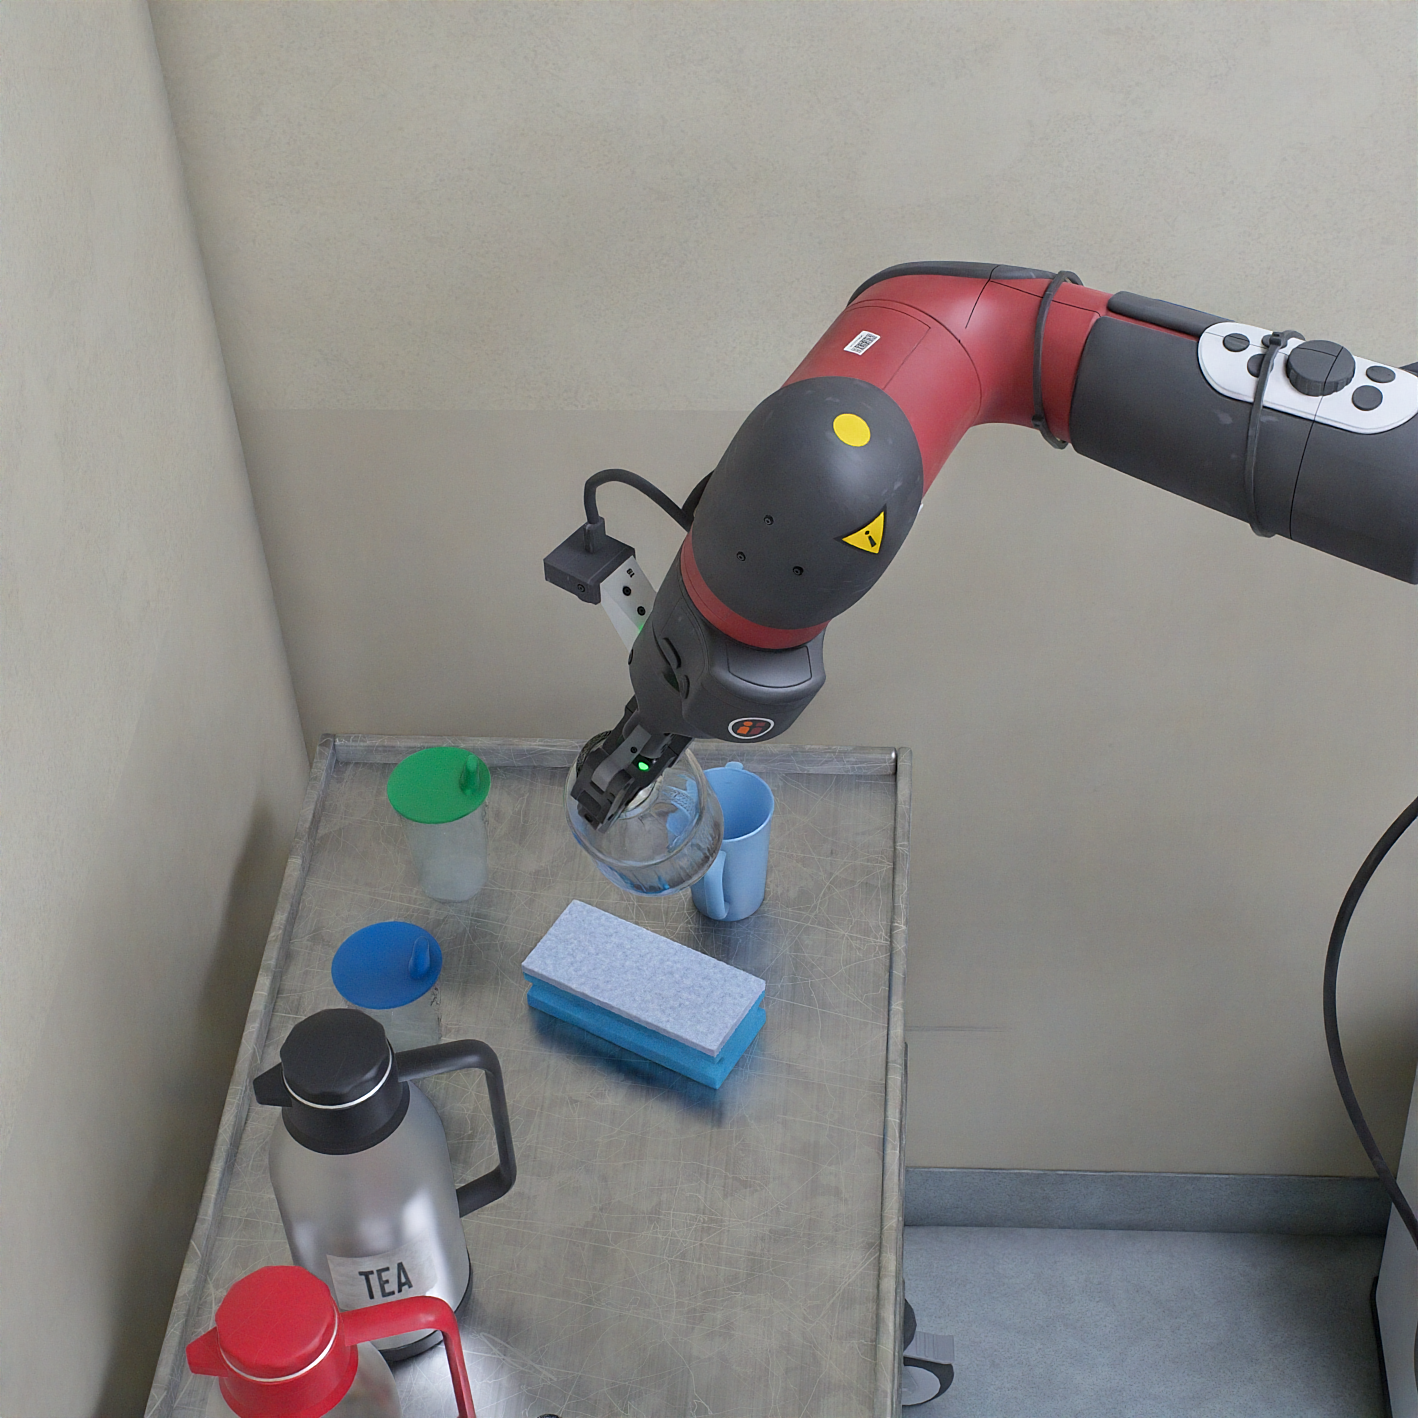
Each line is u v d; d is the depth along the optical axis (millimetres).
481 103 1857
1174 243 1906
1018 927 2438
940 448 1239
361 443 2078
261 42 1832
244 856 2109
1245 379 1210
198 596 1963
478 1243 1733
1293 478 1202
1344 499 1193
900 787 1988
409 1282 1621
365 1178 1554
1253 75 1808
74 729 1672
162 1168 1883
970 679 2221
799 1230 1731
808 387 1208
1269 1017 2509
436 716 2287
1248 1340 2659
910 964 2484
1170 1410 2605
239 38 1831
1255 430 1205
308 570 2176
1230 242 1903
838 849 1974
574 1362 1666
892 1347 1641
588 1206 1751
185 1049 1940
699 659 1277
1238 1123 2626
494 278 1961
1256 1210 2720
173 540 1894
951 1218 2760
